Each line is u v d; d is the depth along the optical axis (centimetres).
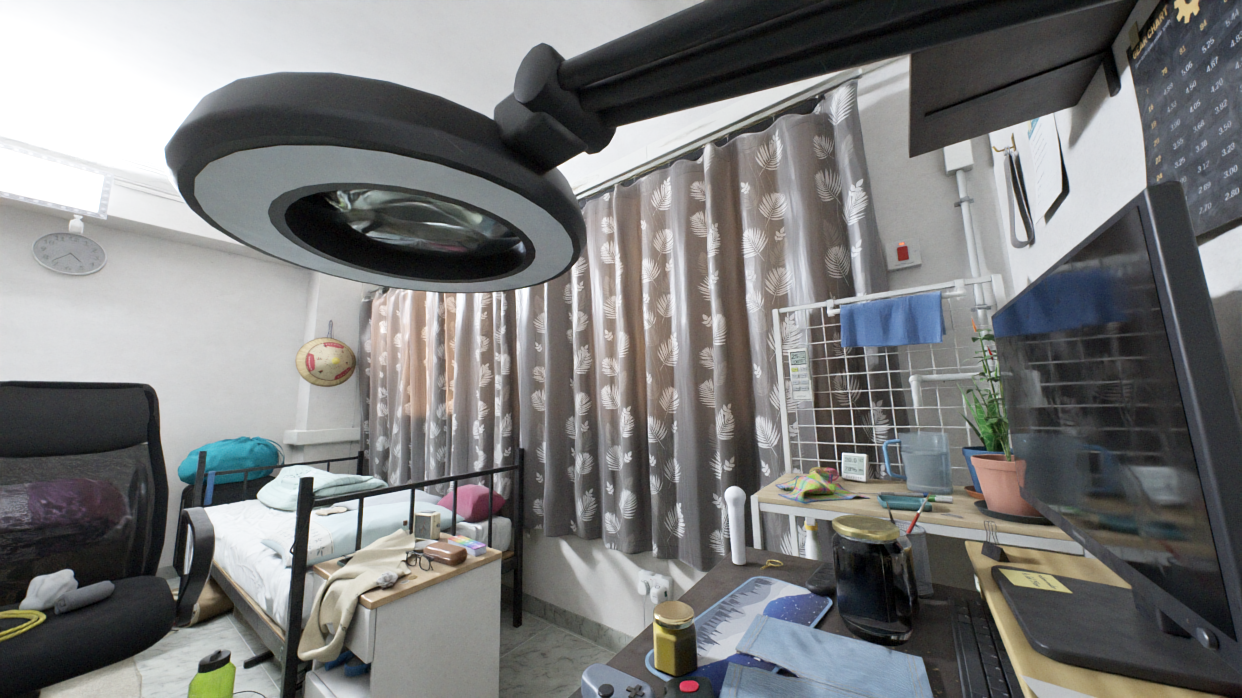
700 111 169.7
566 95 12.7
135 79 180.6
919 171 120.5
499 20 157.6
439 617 112.1
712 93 11.5
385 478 302.6
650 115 13.0
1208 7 36.4
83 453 132.6
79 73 176.7
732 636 53.2
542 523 194.7
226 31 159.1
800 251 127.6
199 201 14.7
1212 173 37.6
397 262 23.4
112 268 247.7
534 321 205.9
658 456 156.0
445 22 157.9
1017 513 68.6
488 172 13.8
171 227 252.6
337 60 173.7
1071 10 7.4
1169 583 27.5
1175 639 35.6
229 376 285.7
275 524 197.3
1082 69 54.7
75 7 148.3
